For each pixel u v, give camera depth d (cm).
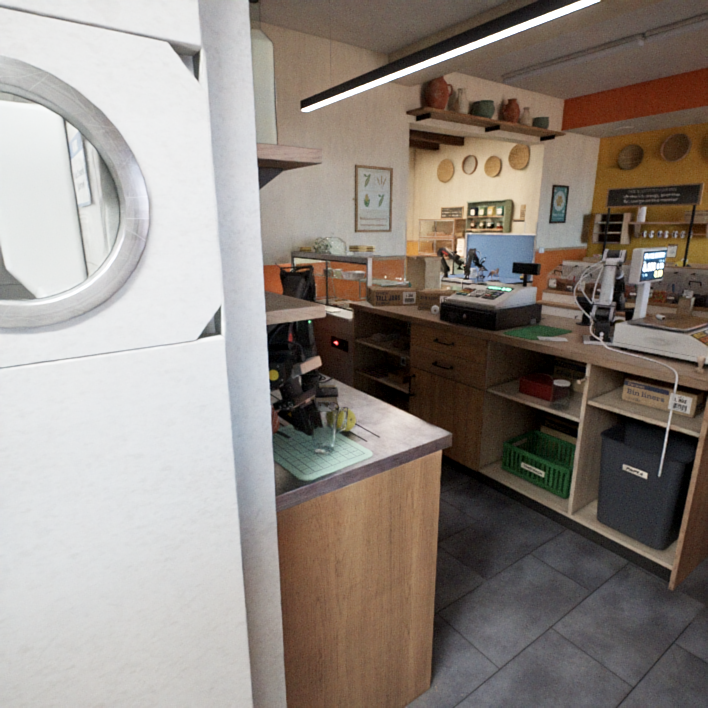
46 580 64.0
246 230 74.8
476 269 735.9
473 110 529.0
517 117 554.9
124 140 58.1
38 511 61.6
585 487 232.9
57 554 64.1
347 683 130.8
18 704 65.3
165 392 68.0
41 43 51.9
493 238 701.2
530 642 172.7
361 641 130.4
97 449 64.2
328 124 440.4
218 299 69.6
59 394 60.2
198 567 77.2
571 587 198.8
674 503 196.5
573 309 458.6
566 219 693.2
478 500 261.8
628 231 678.2
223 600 81.4
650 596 193.8
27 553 61.9
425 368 295.1
